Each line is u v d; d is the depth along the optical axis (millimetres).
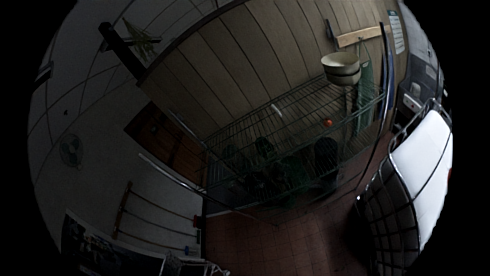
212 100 797
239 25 519
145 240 983
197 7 1216
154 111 2300
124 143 1436
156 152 1984
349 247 760
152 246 1040
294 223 1392
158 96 727
